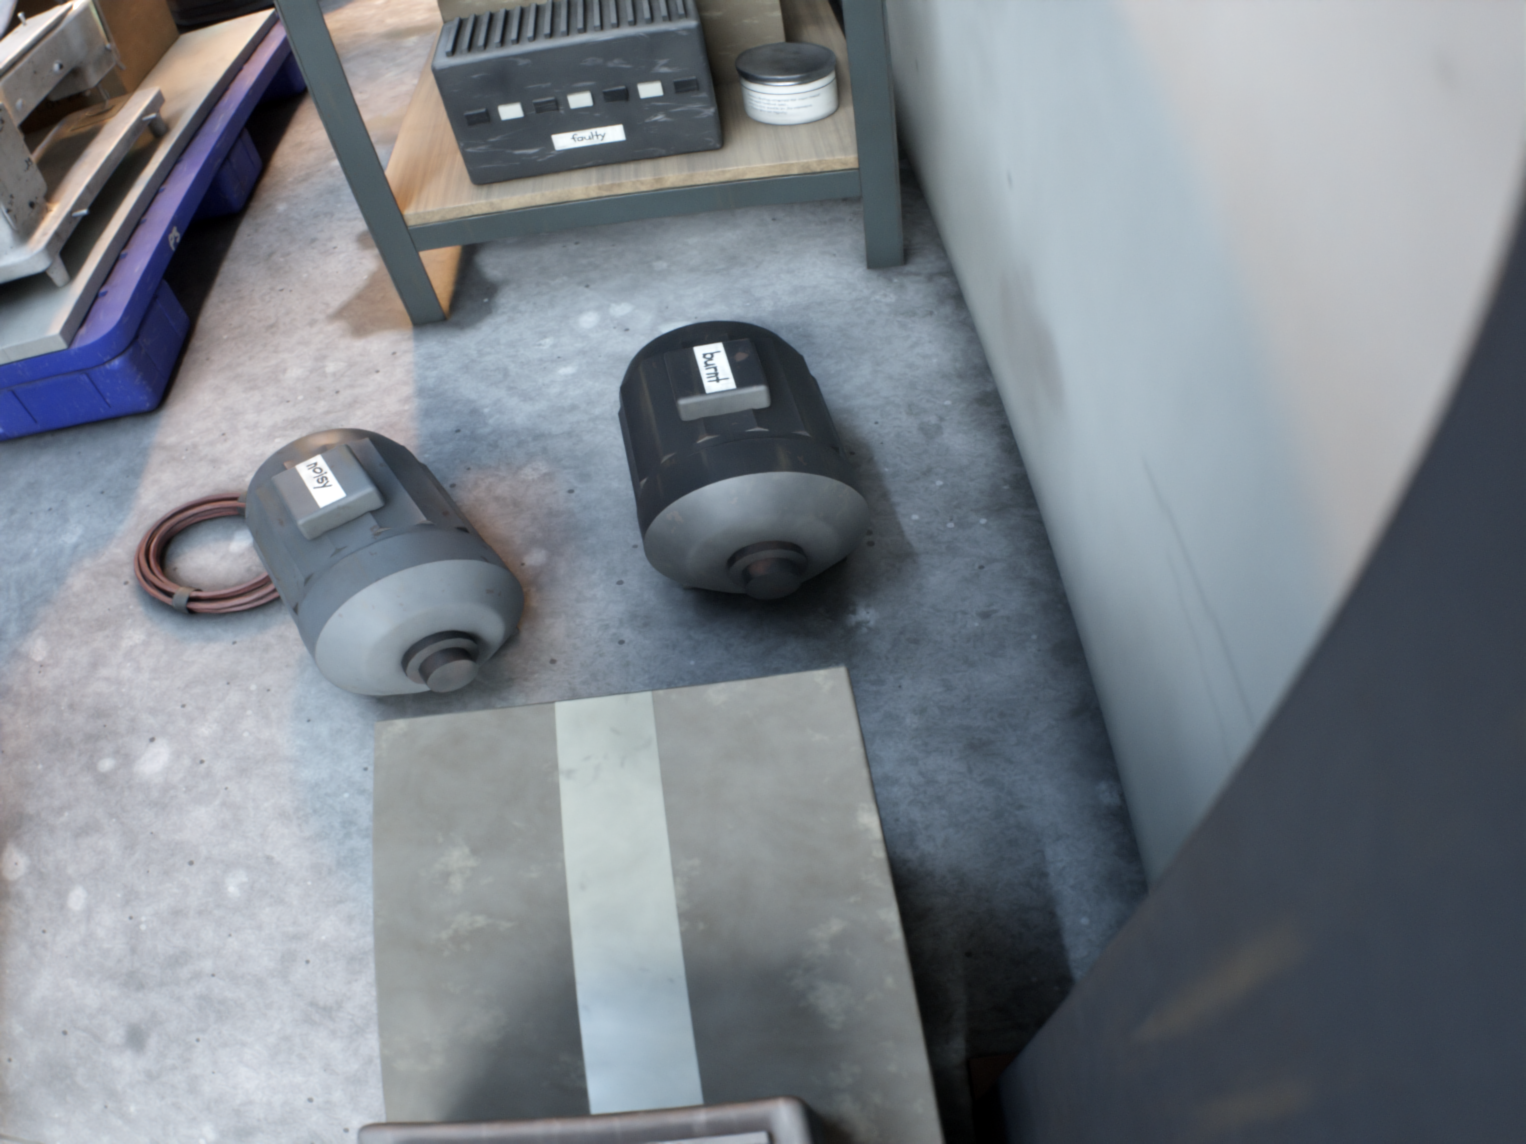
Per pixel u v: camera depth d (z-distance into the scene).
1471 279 0.312
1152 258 0.632
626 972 0.523
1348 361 0.419
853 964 0.515
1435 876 0.106
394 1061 0.499
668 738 0.603
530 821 0.579
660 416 0.983
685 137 1.202
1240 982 0.172
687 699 0.617
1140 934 0.242
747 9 1.238
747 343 0.972
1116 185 0.663
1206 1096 0.189
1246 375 0.531
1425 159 0.316
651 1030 0.502
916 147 1.401
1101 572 0.890
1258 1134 0.157
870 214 1.269
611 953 0.530
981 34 0.900
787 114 1.239
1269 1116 0.153
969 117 1.041
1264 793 0.160
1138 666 0.817
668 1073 0.488
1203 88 0.486
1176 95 0.523
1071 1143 0.340
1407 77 0.306
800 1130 0.387
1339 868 0.132
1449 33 0.267
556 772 0.596
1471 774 0.098
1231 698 0.623
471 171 1.209
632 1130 0.391
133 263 1.299
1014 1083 0.490
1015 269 1.000
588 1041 0.501
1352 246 0.391
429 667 0.904
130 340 1.250
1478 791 0.097
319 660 0.906
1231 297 0.528
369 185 1.175
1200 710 0.683
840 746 0.590
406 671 0.912
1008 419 1.169
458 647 0.920
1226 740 0.639
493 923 0.545
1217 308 0.550
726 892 0.545
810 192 1.237
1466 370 0.091
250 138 1.623
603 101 1.148
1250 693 0.592
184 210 1.396
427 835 0.579
